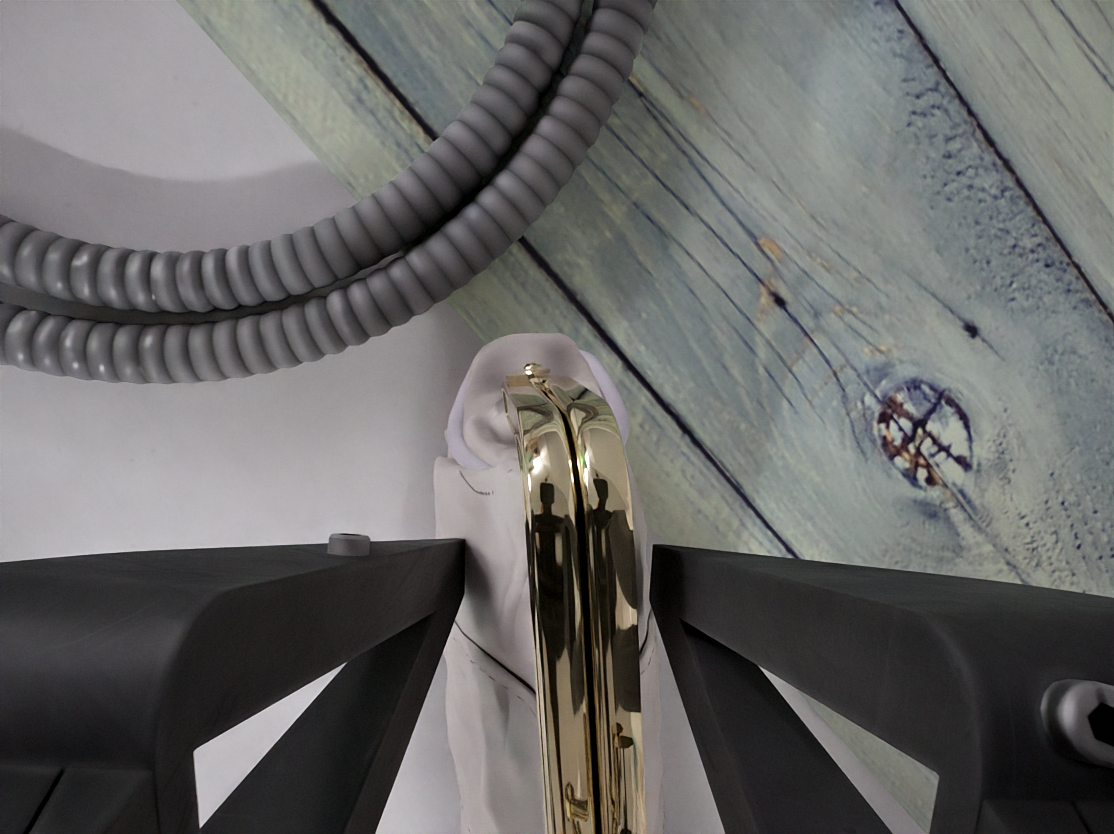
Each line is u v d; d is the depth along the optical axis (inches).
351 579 2.68
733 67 6.63
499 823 4.56
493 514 4.17
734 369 7.05
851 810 2.95
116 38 6.07
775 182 6.84
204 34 6.14
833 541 7.45
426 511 6.97
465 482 4.44
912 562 7.60
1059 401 7.55
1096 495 7.76
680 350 6.95
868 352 7.20
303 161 6.38
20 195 6.14
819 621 2.34
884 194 6.99
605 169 6.62
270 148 6.33
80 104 6.10
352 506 6.87
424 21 6.24
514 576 4.05
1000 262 7.24
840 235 6.99
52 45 6.02
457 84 6.35
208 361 6.01
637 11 5.97
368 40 6.21
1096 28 7.03
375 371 6.72
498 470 3.93
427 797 7.39
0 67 5.99
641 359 6.91
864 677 2.07
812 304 7.06
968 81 6.94
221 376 6.16
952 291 7.22
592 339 6.82
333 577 2.51
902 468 7.43
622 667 3.59
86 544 6.61
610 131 6.57
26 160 6.11
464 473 4.46
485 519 4.33
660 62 6.54
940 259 7.16
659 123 6.62
